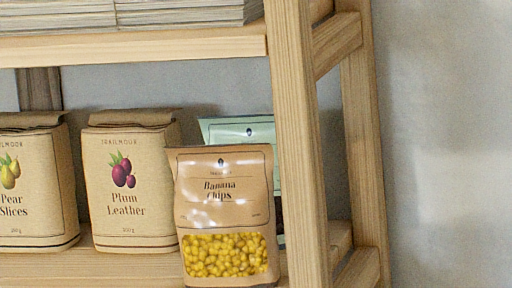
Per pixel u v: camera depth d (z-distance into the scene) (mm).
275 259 1576
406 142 1786
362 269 1690
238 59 1817
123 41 1486
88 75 1873
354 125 1745
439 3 1738
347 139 1751
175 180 1585
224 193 1560
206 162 1579
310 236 1477
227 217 1560
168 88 1849
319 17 1660
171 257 1725
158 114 1744
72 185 1806
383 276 1780
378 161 1767
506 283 1793
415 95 1770
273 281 1578
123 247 1754
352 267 1699
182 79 1841
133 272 1681
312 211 1471
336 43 1593
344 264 1841
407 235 1812
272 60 1446
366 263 1711
